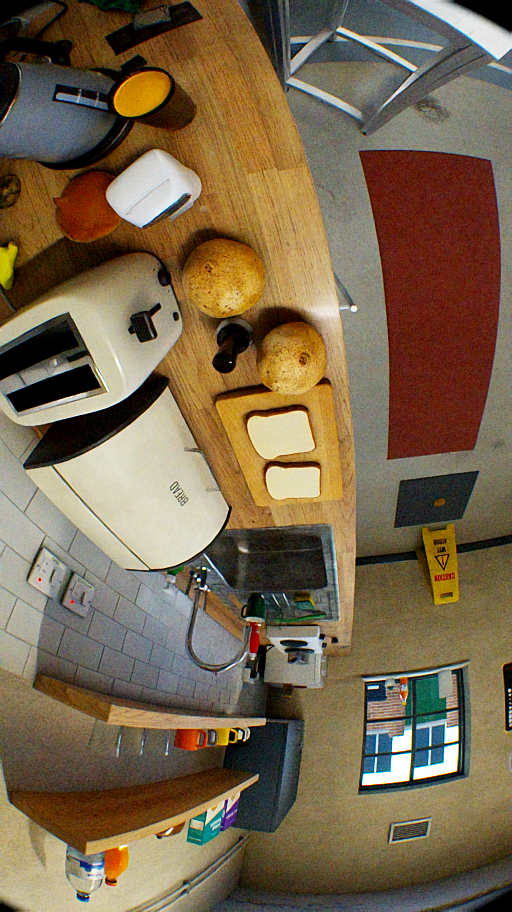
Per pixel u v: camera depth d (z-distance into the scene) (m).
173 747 0.824
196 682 1.088
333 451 0.584
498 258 0.870
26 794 0.258
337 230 0.983
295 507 0.757
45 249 0.364
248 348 0.480
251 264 0.329
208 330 0.464
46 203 0.305
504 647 1.636
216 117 0.226
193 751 0.933
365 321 1.248
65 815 0.249
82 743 0.491
